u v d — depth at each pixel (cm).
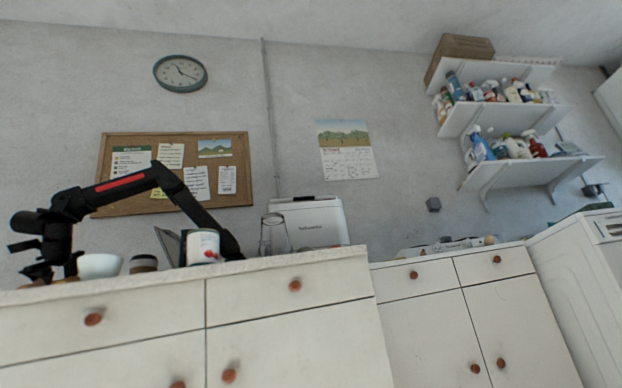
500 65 195.1
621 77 237.3
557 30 235.1
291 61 189.4
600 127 244.6
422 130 193.4
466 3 198.8
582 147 227.9
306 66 190.9
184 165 143.4
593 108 253.5
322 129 173.3
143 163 138.9
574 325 110.2
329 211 103.4
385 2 186.6
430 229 164.4
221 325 77.5
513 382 100.9
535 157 174.5
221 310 71.8
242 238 137.3
